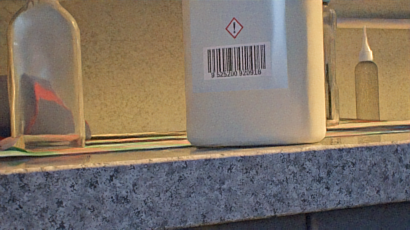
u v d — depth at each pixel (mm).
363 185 334
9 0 892
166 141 511
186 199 292
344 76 1129
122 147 426
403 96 1183
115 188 278
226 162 301
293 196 316
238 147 359
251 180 306
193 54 373
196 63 371
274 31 351
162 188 287
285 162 315
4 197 259
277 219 336
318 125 361
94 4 942
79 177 272
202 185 296
